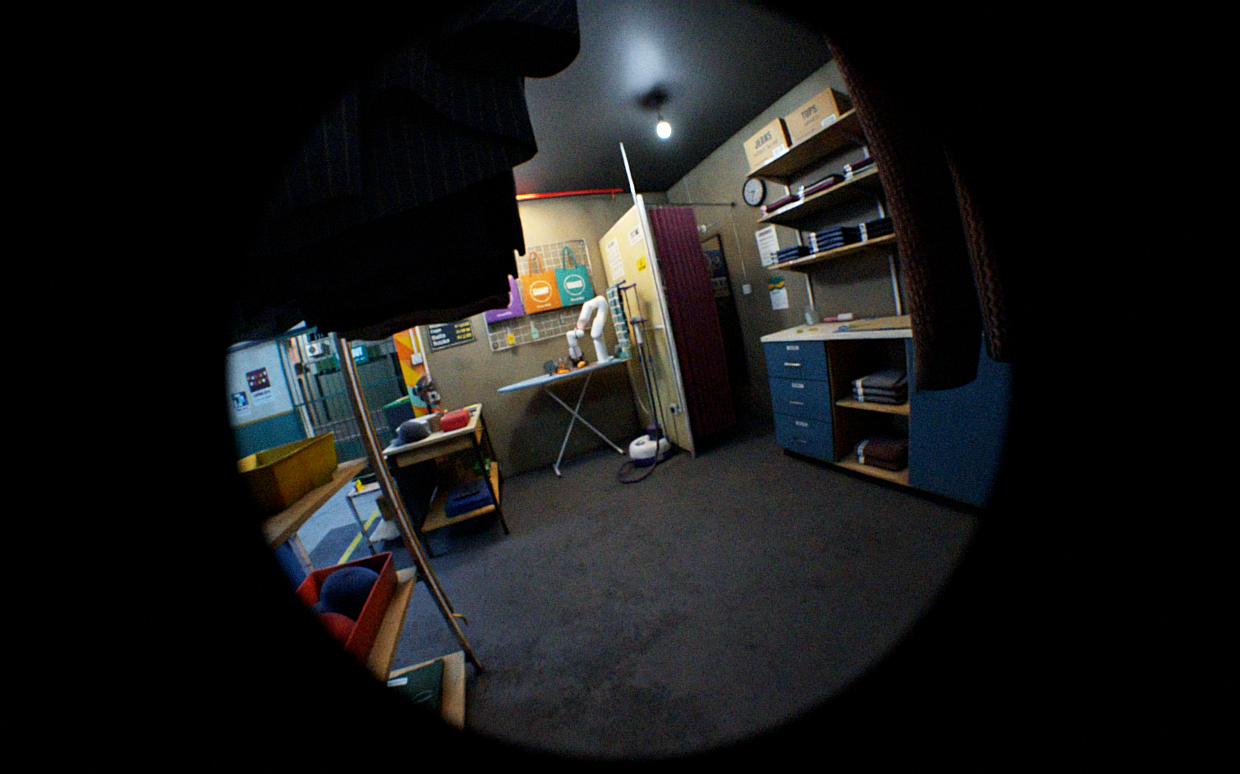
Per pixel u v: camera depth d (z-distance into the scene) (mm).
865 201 1626
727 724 672
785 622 961
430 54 128
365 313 573
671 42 1285
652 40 1258
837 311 2045
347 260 366
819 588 1055
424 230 430
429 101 130
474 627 1212
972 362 130
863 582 1000
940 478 1152
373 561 830
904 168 129
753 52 1392
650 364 2861
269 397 4083
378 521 2406
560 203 3052
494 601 1375
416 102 140
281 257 317
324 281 365
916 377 160
